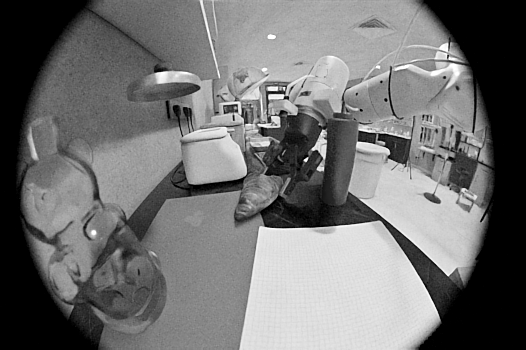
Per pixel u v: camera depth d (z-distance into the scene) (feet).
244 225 0.703
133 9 0.337
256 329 0.254
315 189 0.999
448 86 0.190
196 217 0.771
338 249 0.499
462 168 2.874
